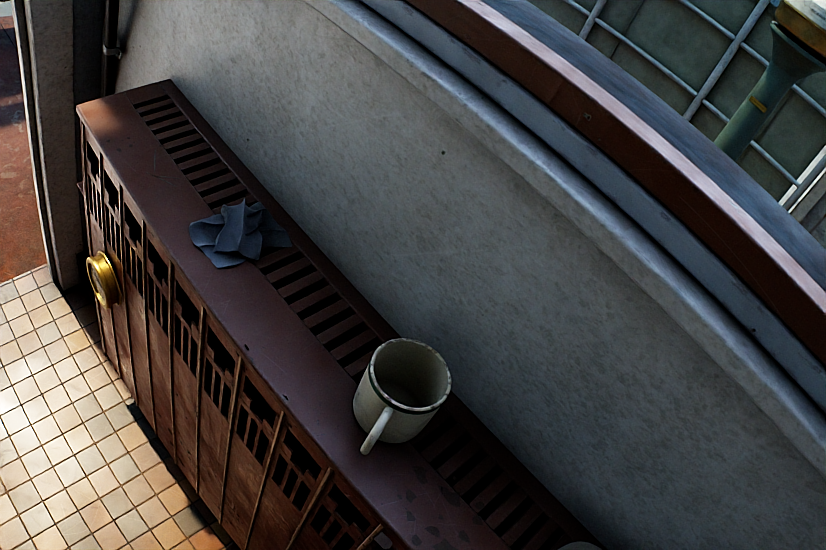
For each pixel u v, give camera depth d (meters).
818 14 1.499
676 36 2.397
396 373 0.567
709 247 0.365
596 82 0.403
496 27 0.408
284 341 0.567
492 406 0.566
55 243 1.156
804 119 2.149
